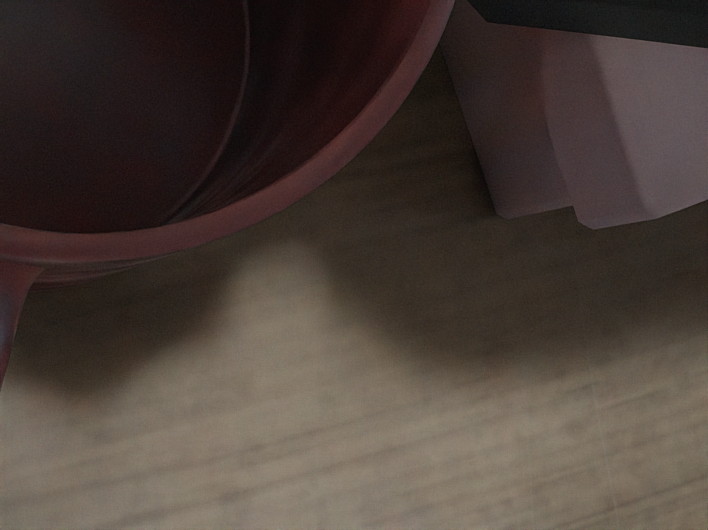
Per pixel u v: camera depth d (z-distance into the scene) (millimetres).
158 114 243
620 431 267
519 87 237
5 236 144
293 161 166
